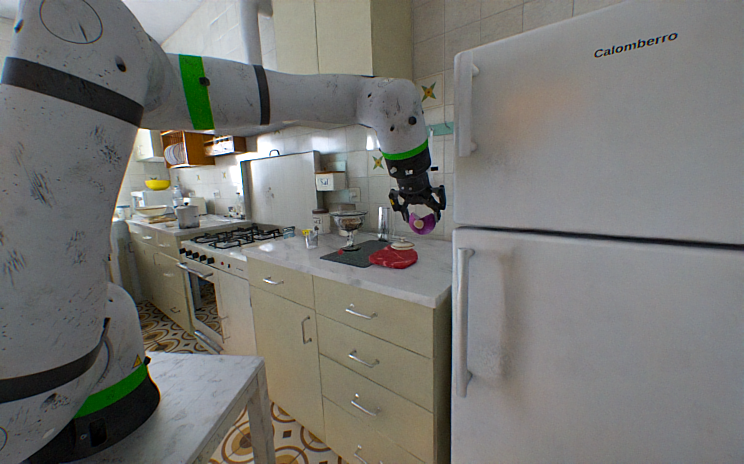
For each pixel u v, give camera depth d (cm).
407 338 79.9
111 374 44.6
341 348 98.9
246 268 137.7
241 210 229.9
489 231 57.7
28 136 25.3
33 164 25.7
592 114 44.4
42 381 27.8
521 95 50.0
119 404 45.7
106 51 27.3
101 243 31.4
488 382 62.3
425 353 76.8
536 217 51.5
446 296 77.0
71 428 41.9
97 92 27.4
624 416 47.9
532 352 55.5
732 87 35.7
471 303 61.9
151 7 238.7
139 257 263.2
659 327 43.4
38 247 26.6
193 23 251.0
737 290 38.0
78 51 26.0
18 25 25.2
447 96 121.2
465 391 60.2
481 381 63.3
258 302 131.7
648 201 42.0
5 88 25.2
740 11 34.4
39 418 28.3
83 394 32.9
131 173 318.7
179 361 65.0
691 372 42.0
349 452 105.4
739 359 38.8
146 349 203.1
